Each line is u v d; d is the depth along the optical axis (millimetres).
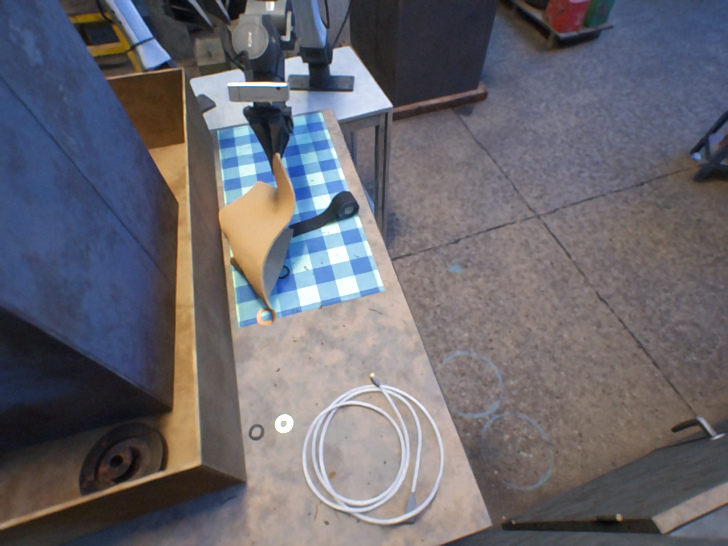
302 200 816
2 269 318
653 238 1710
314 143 917
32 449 546
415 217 1771
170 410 575
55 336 361
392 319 666
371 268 722
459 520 506
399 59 1910
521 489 1174
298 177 854
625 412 1300
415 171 1937
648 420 1287
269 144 704
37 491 518
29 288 342
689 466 706
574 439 1253
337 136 933
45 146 406
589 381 1358
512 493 1168
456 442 558
